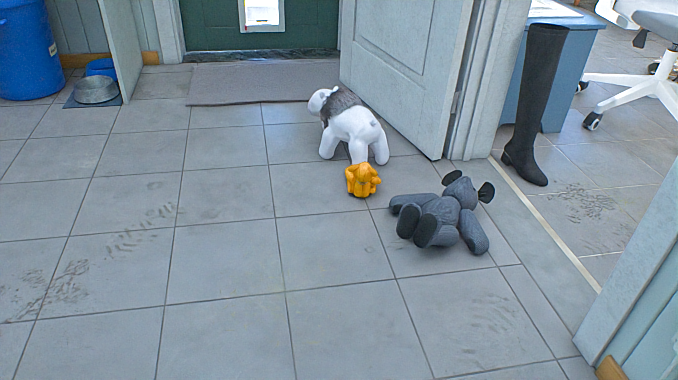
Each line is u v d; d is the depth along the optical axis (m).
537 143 1.860
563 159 1.769
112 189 1.508
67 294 1.153
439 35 1.499
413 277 1.249
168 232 1.353
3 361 0.997
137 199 1.471
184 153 1.701
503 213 1.487
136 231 1.351
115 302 1.140
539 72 1.451
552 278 1.264
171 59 2.360
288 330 1.095
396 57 1.768
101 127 1.829
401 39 1.709
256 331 1.089
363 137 1.555
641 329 0.904
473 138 1.673
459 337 1.097
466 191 1.406
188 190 1.519
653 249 0.848
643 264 0.873
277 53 2.539
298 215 1.439
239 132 1.837
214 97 2.061
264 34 2.517
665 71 1.928
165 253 1.283
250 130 1.853
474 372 1.025
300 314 1.134
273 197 1.507
